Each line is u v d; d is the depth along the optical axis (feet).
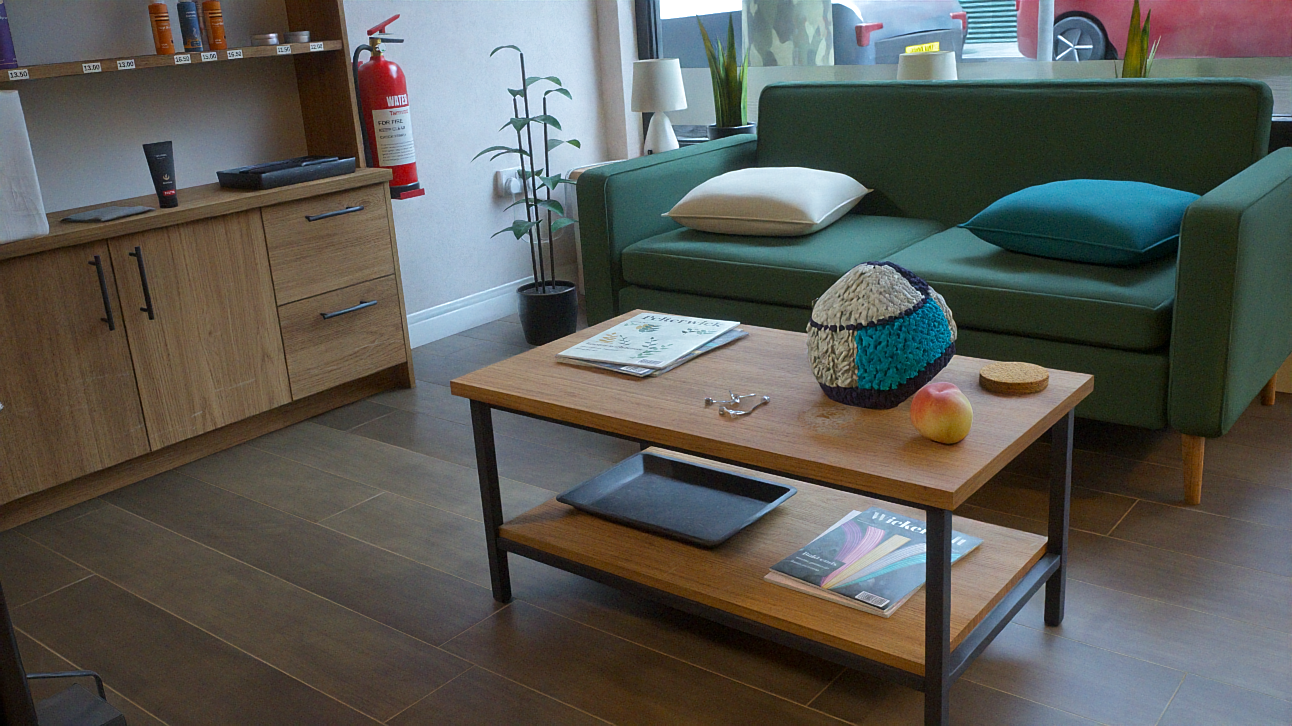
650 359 6.339
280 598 7.003
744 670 5.927
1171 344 7.088
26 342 7.989
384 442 9.443
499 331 12.437
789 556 5.962
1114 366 7.300
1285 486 7.537
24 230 7.851
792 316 8.757
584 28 13.436
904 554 5.898
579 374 6.329
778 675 5.863
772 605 5.578
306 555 7.545
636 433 5.581
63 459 8.305
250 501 8.461
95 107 9.171
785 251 8.937
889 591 5.551
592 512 6.639
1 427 7.938
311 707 5.869
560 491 8.258
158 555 7.691
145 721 5.846
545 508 6.828
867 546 6.009
